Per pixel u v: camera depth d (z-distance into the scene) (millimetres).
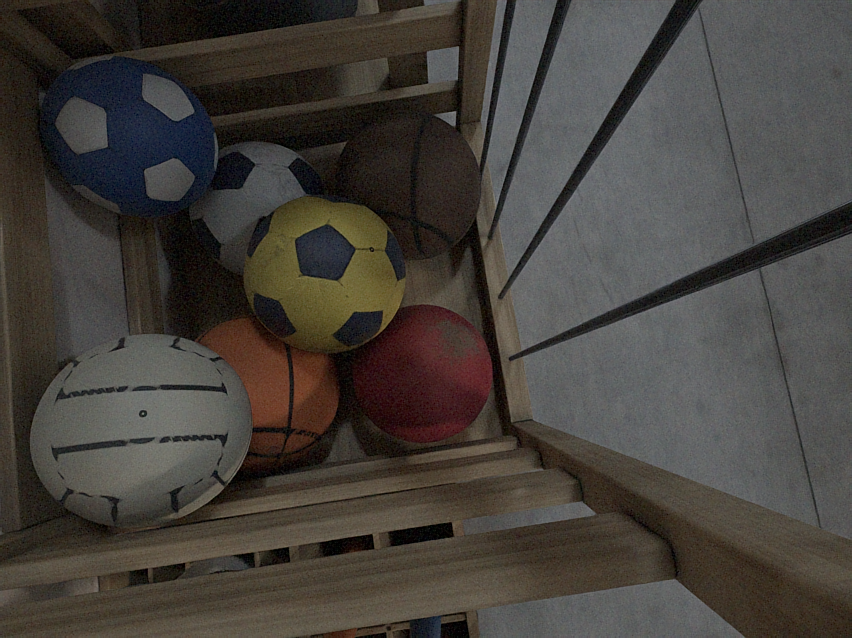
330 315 575
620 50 1027
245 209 684
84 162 544
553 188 997
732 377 949
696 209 987
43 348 529
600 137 287
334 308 571
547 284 975
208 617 236
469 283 883
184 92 592
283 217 580
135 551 395
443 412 668
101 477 432
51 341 542
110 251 704
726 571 191
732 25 1030
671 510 236
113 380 448
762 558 169
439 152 680
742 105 1010
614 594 909
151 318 742
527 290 974
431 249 747
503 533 289
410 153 668
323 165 912
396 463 712
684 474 931
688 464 933
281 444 666
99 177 555
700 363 953
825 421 938
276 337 678
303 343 610
